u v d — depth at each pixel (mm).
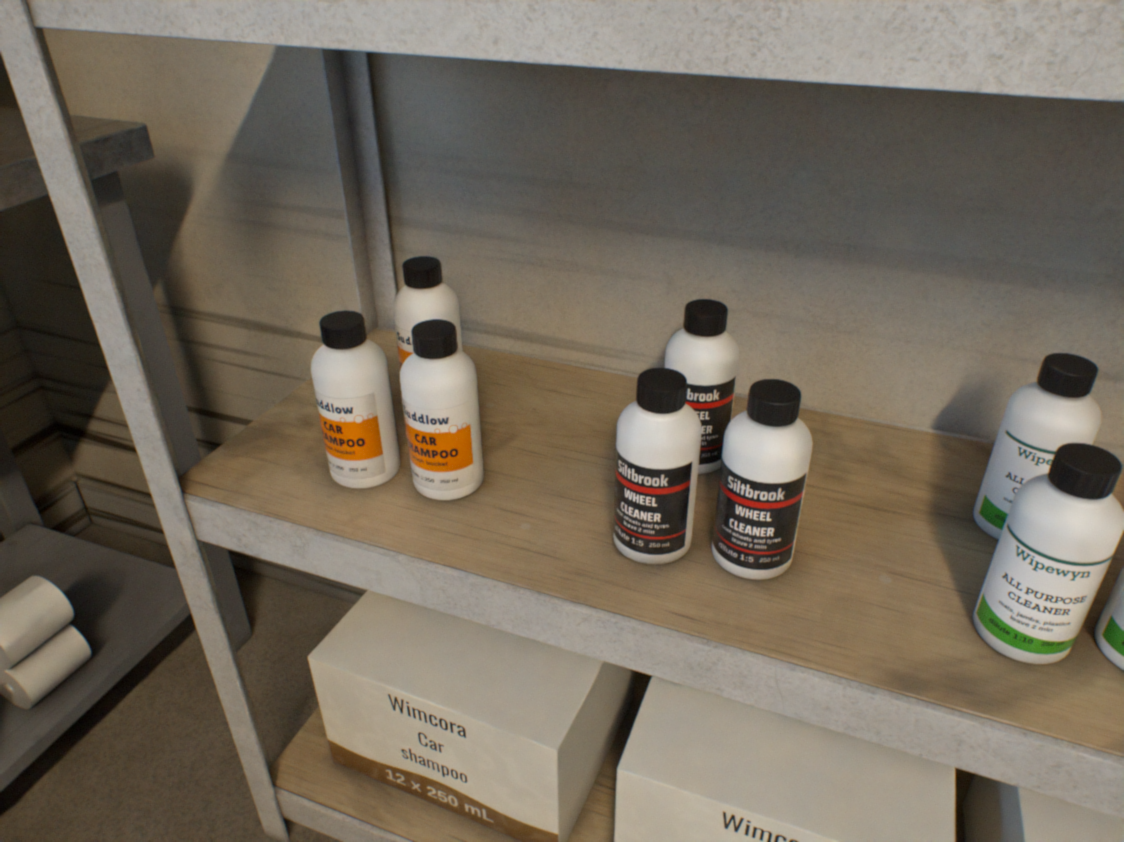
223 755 1079
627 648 606
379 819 907
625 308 879
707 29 380
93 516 1451
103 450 1361
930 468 744
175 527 734
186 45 916
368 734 902
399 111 861
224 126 951
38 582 980
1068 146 662
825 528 677
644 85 758
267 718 1125
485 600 637
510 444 779
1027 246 708
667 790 751
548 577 632
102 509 1429
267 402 1158
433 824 901
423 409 661
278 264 1025
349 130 868
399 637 894
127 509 1401
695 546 660
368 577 676
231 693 847
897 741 554
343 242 971
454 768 865
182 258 1080
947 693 541
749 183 767
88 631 1095
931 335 775
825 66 370
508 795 849
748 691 582
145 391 654
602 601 610
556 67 779
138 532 1424
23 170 751
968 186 702
